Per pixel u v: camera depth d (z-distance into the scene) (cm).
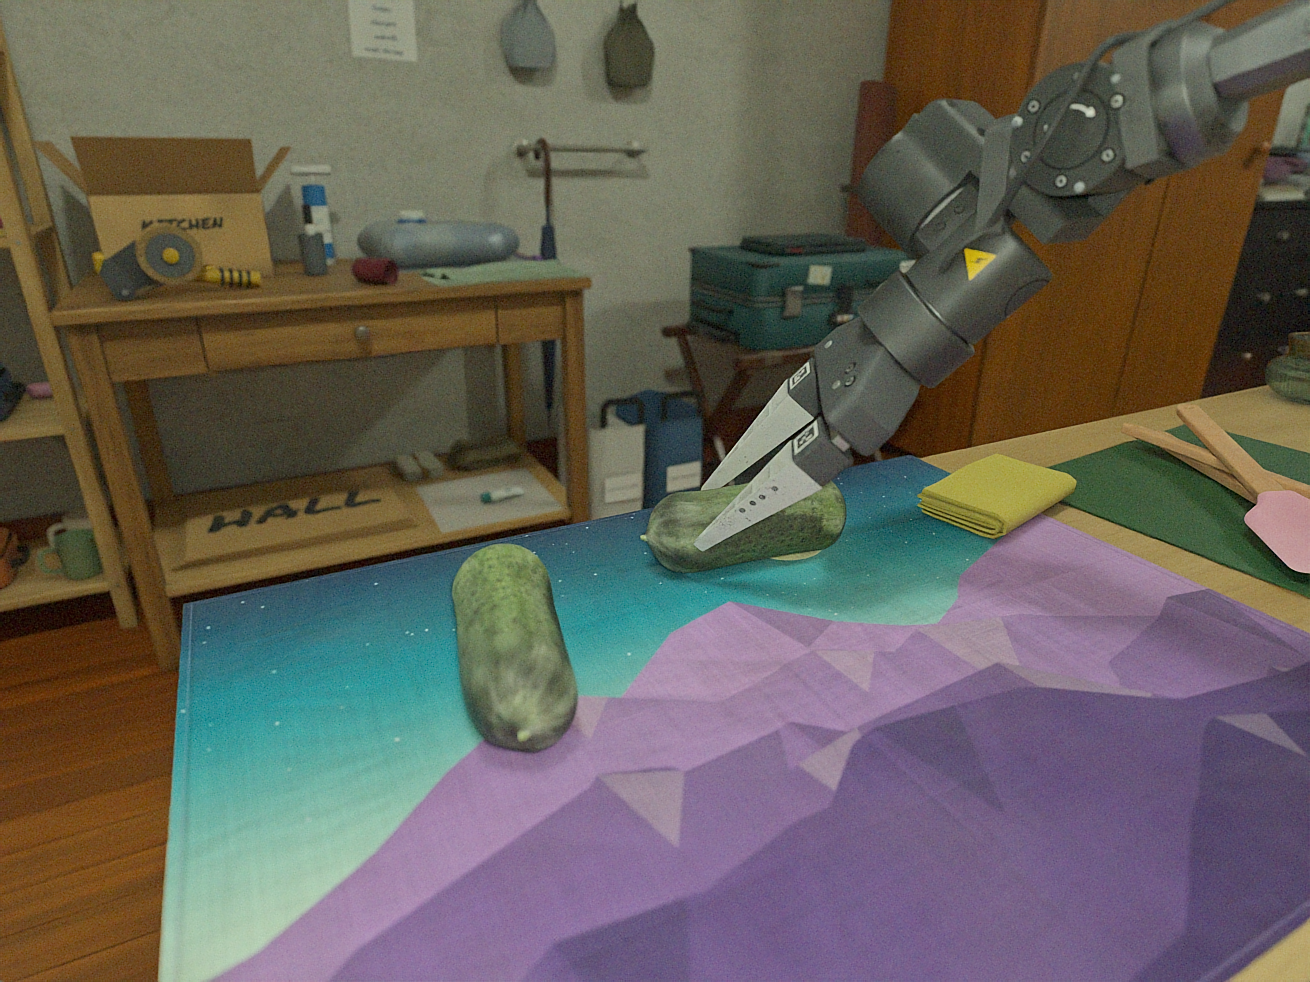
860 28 247.3
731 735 38.3
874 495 65.1
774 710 40.0
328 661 43.4
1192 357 271.0
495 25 200.0
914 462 72.1
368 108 193.5
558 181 220.8
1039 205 38.5
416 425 226.4
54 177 171.0
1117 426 82.8
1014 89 213.2
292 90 185.1
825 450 43.1
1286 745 38.0
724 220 248.8
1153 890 30.5
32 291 148.7
